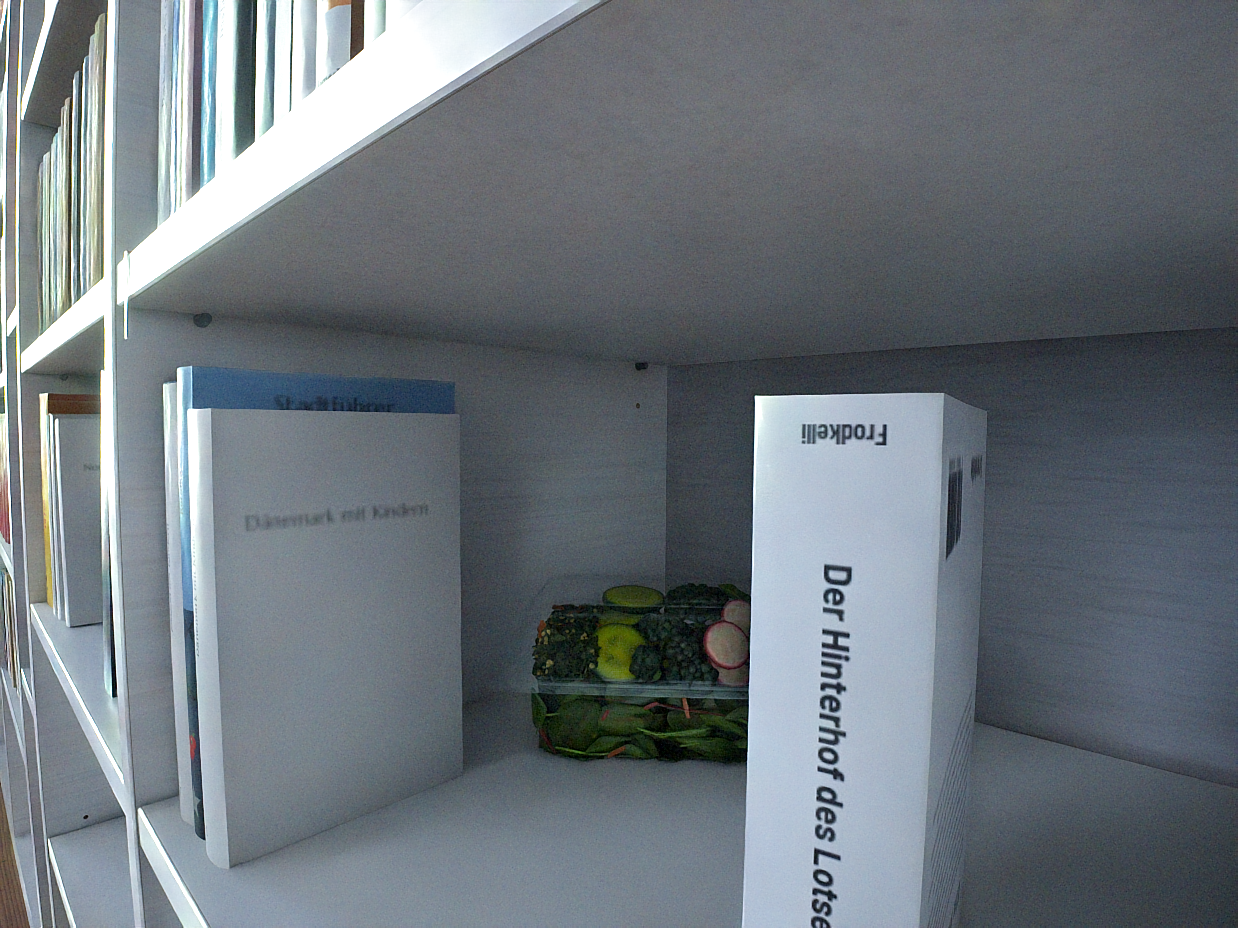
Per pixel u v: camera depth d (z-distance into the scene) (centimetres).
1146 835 28.7
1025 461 42.2
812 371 52.2
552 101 11.1
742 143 12.7
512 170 14.1
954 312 30.2
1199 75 9.6
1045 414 41.3
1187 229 17.1
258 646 27.1
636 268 22.8
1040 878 26.1
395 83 11.8
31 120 63.4
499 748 37.6
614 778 34.5
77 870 62.1
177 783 31.9
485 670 45.1
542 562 48.4
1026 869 26.7
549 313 31.8
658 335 38.9
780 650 14.9
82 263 44.2
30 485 65.4
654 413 56.6
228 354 33.0
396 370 39.6
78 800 68.9
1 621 115.3
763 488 15.0
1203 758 36.1
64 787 68.0
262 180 16.4
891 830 13.7
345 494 29.5
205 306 29.7
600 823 30.4
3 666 115.6
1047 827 29.6
